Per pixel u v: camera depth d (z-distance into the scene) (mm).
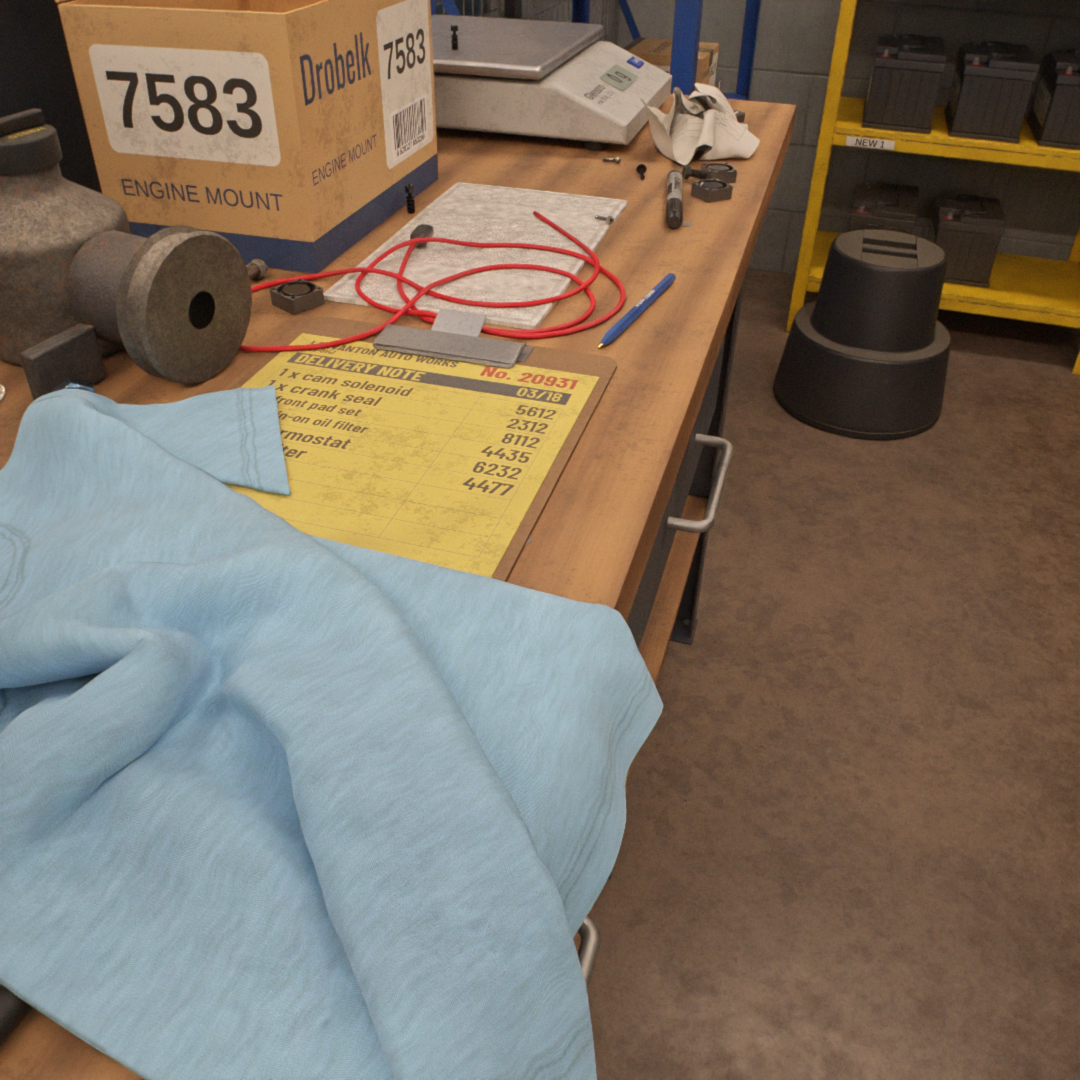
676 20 1412
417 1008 279
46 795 315
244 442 558
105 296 594
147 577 409
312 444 566
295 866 325
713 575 1908
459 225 865
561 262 796
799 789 1492
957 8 2589
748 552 1968
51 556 451
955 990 1233
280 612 412
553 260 800
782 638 1765
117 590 398
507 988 293
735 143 1044
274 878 318
